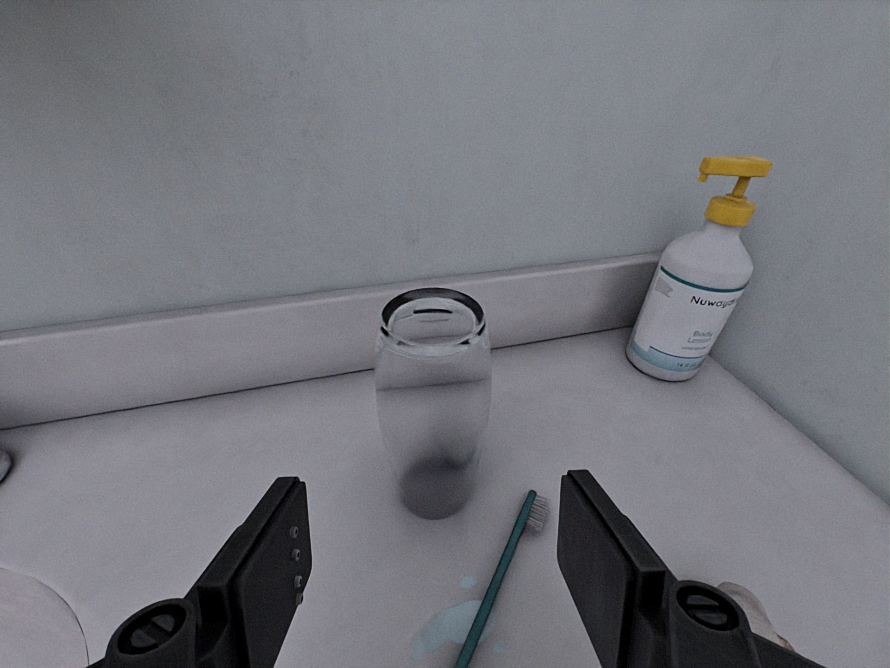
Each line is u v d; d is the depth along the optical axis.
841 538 0.260
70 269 0.279
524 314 0.398
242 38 0.229
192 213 0.279
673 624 0.062
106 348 0.301
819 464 0.308
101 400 0.327
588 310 0.419
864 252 0.285
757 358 0.380
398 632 0.216
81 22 0.206
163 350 0.315
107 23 0.209
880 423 0.290
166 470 0.295
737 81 0.328
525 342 0.424
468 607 0.226
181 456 0.305
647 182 0.366
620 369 0.396
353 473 0.296
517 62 0.276
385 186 0.304
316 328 0.342
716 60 0.312
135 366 0.317
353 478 0.293
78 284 0.287
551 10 0.262
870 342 0.289
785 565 0.246
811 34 0.294
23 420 0.319
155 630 0.062
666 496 0.285
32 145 0.231
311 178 0.287
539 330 0.418
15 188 0.242
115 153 0.245
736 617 0.064
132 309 0.309
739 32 0.303
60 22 0.204
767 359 0.370
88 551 0.246
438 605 0.227
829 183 0.300
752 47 0.313
